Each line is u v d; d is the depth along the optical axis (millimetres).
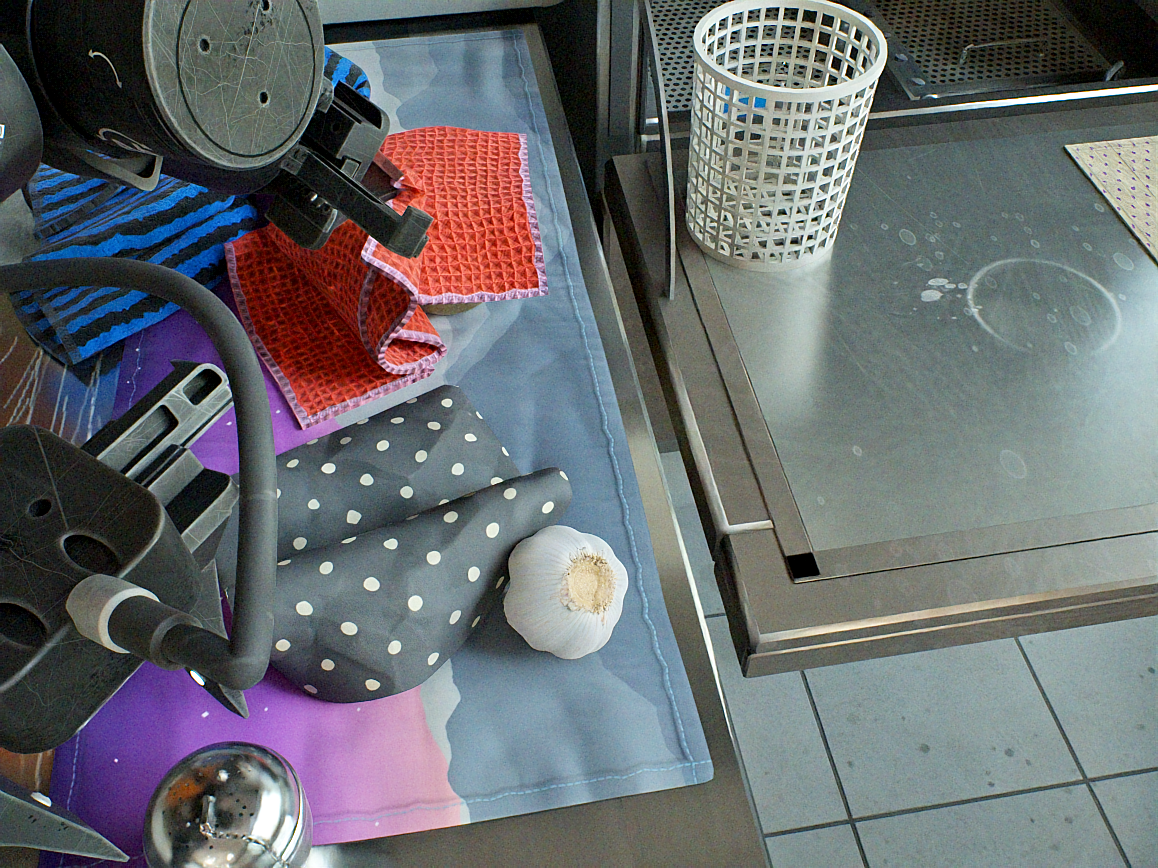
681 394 611
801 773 1269
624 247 726
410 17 734
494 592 407
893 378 614
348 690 386
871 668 1362
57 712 180
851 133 615
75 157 299
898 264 682
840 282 671
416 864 358
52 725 180
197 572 202
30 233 587
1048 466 570
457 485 460
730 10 639
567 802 371
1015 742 1294
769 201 634
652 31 616
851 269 679
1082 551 534
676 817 368
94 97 260
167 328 533
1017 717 1316
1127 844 1211
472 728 390
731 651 1379
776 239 695
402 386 504
